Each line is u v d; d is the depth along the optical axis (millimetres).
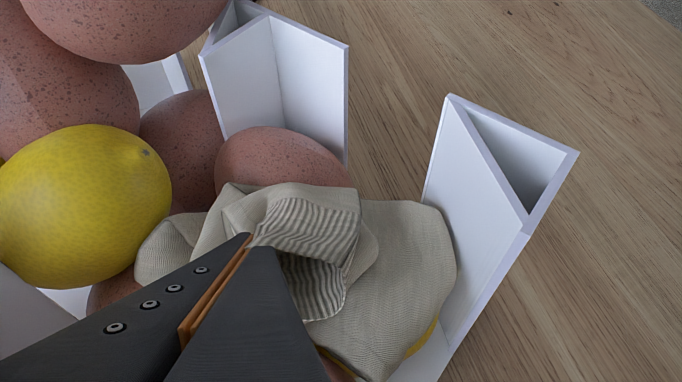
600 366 206
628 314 221
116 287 158
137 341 76
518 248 121
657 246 244
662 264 237
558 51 351
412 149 289
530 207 156
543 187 147
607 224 253
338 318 150
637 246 244
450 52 351
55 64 160
